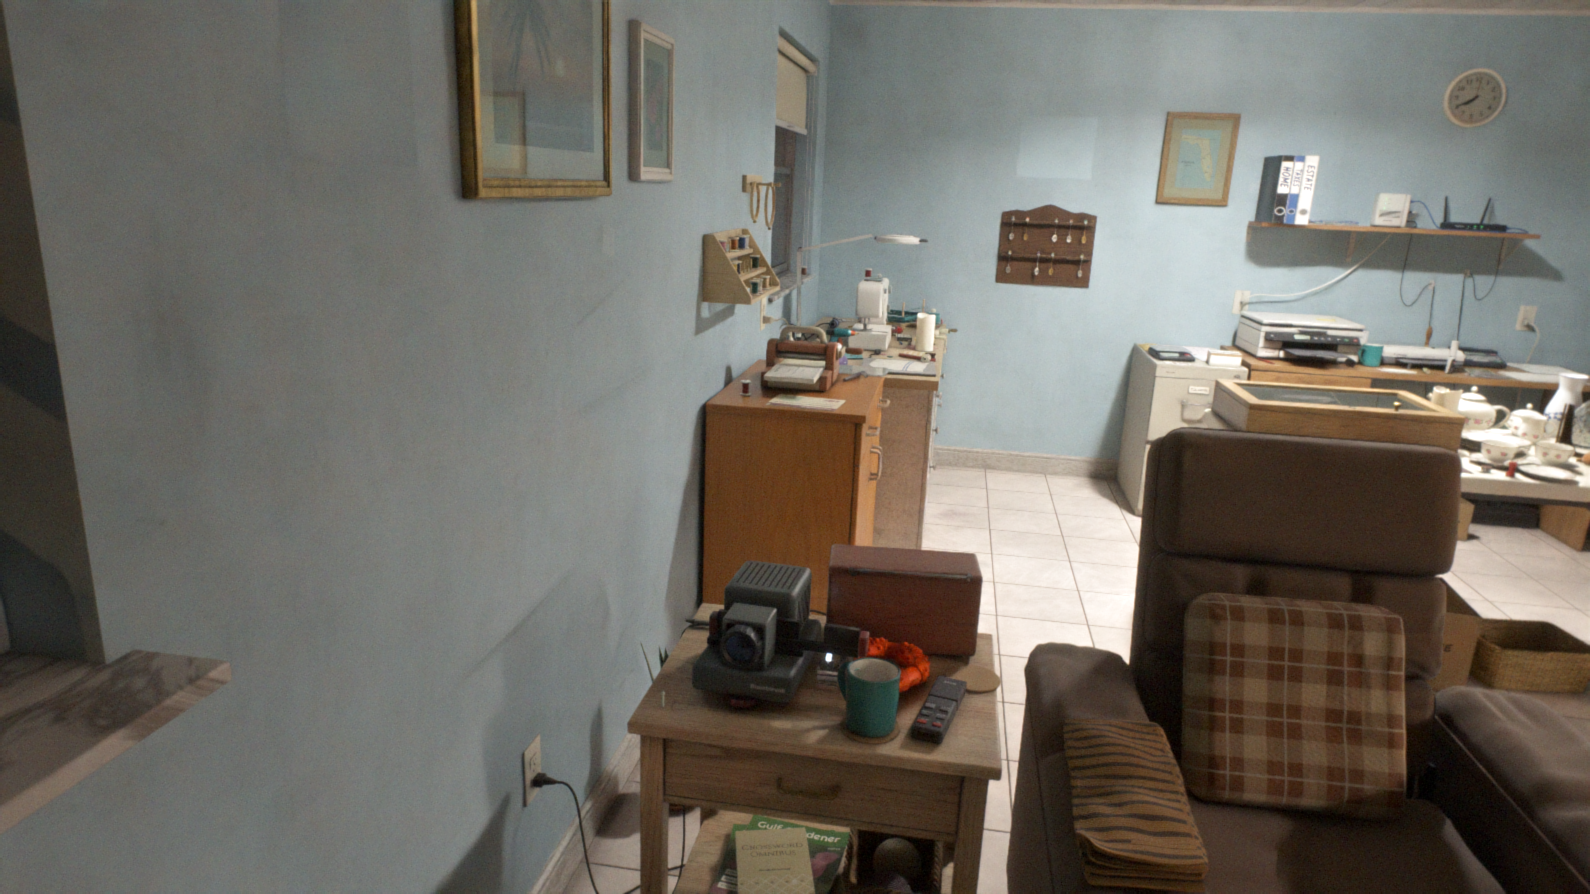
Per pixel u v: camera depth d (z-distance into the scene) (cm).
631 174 214.9
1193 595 174.5
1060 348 512.8
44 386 81.8
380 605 131.5
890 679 155.6
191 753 99.4
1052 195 494.4
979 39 481.7
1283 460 170.6
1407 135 462.2
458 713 156.3
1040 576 387.5
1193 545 173.5
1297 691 161.4
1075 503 480.7
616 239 210.2
